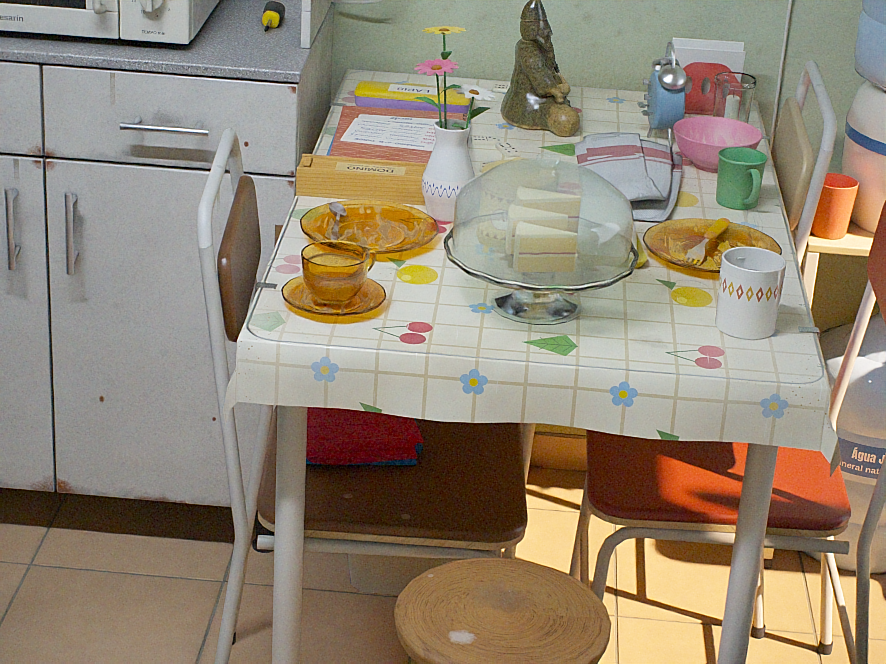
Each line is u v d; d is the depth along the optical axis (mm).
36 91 2893
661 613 3156
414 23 3248
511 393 2266
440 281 2459
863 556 2551
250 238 2555
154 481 3169
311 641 3025
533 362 2255
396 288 2431
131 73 2870
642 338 2335
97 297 3033
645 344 2319
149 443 3139
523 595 2360
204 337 3049
